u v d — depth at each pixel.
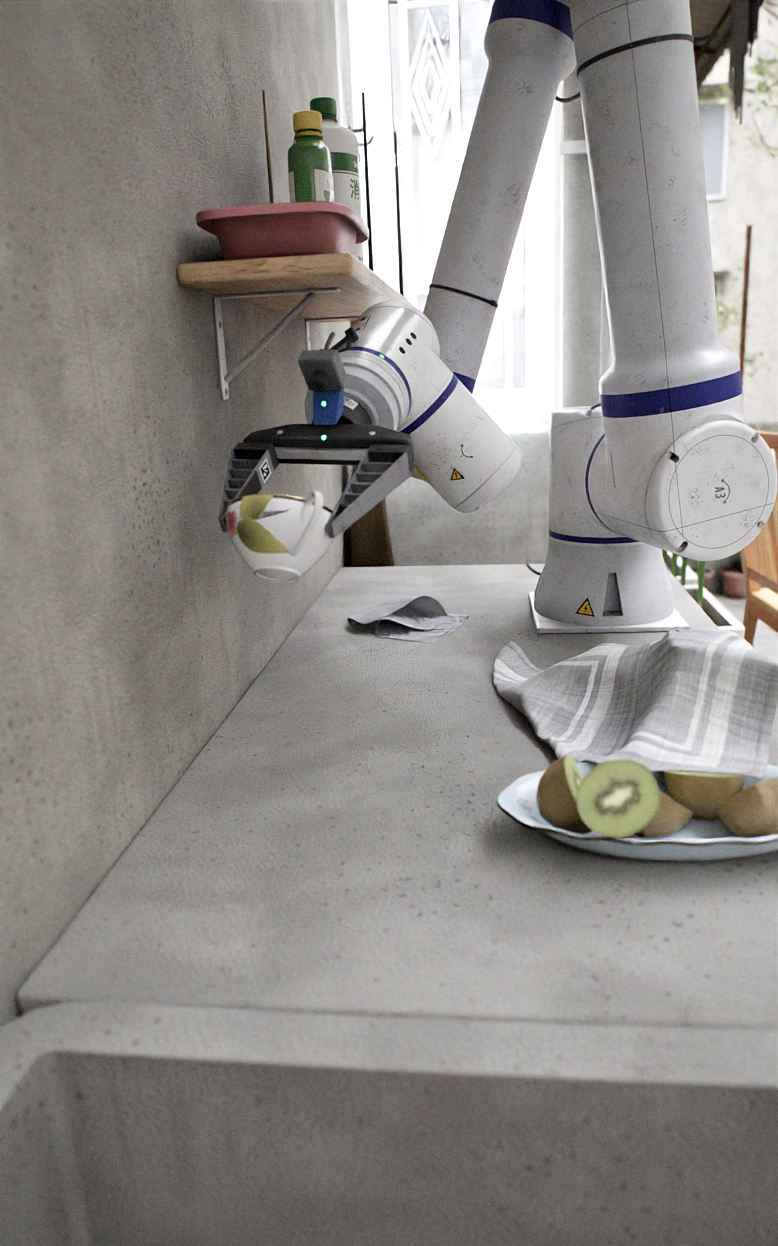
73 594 0.616
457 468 0.938
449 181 2.194
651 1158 0.454
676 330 0.930
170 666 0.799
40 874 0.565
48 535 0.581
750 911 0.572
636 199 0.896
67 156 0.609
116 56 0.690
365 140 1.119
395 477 0.766
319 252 0.833
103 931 0.584
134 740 0.717
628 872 0.624
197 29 0.883
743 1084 0.434
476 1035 0.477
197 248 0.881
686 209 0.896
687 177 0.888
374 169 1.843
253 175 1.091
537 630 1.191
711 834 0.656
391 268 1.920
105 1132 0.493
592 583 1.184
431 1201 0.480
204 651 0.893
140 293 0.737
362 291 0.968
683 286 0.916
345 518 0.727
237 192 1.021
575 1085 0.446
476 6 2.130
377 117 1.836
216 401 0.939
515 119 0.980
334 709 0.958
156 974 0.538
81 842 0.622
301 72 1.374
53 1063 0.482
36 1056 0.475
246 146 1.060
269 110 1.172
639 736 0.747
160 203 0.782
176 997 0.517
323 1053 0.469
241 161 1.038
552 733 0.854
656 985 0.508
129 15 0.715
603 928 0.563
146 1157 0.495
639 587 1.180
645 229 0.903
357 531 1.714
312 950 0.555
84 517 0.633
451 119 2.365
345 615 1.330
